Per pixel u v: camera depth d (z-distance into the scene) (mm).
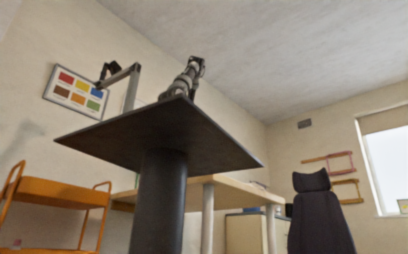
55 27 1703
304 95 3078
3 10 1311
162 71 2402
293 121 3522
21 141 1374
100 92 1814
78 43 1801
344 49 2367
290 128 3516
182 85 923
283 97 3140
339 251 1681
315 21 2101
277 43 2341
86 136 708
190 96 1242
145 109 554
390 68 2574
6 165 1296
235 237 2332
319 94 3043
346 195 2727
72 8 1843
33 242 1294
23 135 1389
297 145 3349
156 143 729
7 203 1000
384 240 2374
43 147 1447
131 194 1466
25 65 1495
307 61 2537
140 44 2276
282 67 2638
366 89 2908
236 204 1572
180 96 502
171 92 863
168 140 705
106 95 1846
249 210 2418
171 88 875
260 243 2139
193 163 879
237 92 3093
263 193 1339
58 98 1580
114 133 679
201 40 2356
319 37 2251
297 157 3289
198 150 763
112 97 1897
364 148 2907
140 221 668
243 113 3409
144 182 719
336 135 3031
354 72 2652
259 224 2209
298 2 1951
